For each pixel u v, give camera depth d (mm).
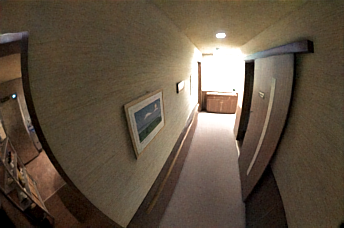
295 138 579
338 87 185
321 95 335
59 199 792
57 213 516
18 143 862
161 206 1046
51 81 210
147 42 731
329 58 226
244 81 2321
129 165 597
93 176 345
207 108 4643
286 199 407
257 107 1422
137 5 547
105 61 426
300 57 521
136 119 662
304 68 494
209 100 4525
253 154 1319
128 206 520
